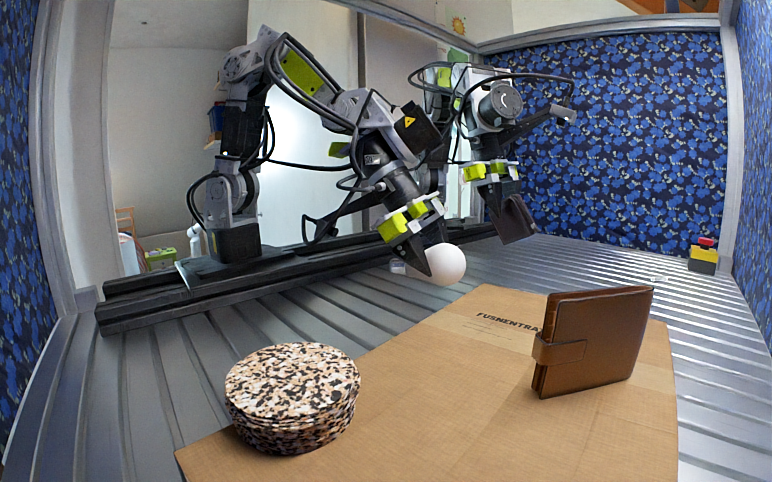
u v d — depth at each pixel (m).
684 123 0.599
